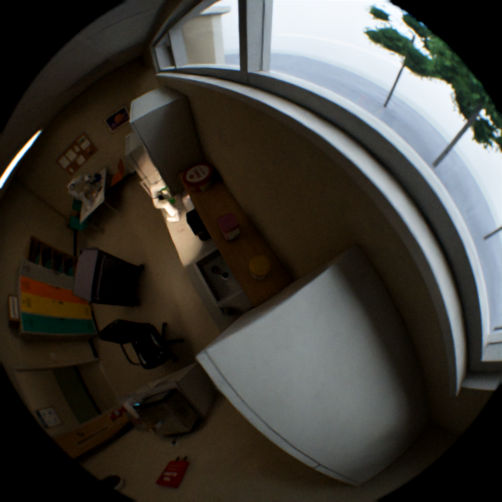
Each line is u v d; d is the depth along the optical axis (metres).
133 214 2.701
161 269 2.339
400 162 0.135
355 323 0.207
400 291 0.194
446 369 0.082
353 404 0.153
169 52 0.609
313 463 0.095
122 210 2.748
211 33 0.567
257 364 0.190
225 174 0.765
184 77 0.376
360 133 0.163
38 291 0.762
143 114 0.477
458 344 0.068
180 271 2.336
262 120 0.277
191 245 1.523
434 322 0.127
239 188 0.696
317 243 0.384
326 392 0.169
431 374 0.119
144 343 1.503
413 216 0.134
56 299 1.133
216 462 0.326
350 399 0.158
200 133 0.725
